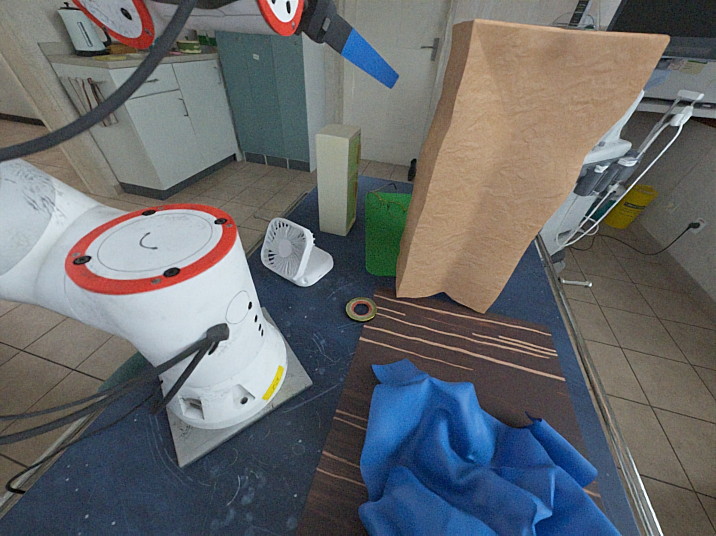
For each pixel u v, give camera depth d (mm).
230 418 294
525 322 446
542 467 236
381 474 280
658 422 1077
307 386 345
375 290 485
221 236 216
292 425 317
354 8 2258
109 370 1129
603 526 200
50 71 1683
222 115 2488
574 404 351
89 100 1680
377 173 2808
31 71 1607
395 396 284
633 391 1169
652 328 1435
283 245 448
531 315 461
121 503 260
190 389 267
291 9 222
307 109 2357
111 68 1579
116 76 1628
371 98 2665
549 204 314
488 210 351
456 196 337
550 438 275
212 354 239
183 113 2106
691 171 1817
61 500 259
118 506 258
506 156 307
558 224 1414
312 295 471
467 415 279
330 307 453
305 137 2502
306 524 253
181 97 2059
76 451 289
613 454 986
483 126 284
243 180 2536
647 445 1013
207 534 247
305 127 2441
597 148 1087
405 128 2754
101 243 203
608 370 1238
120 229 217
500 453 297
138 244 204
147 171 2024
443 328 429
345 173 507
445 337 417
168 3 208
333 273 516
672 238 1838
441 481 255
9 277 202
